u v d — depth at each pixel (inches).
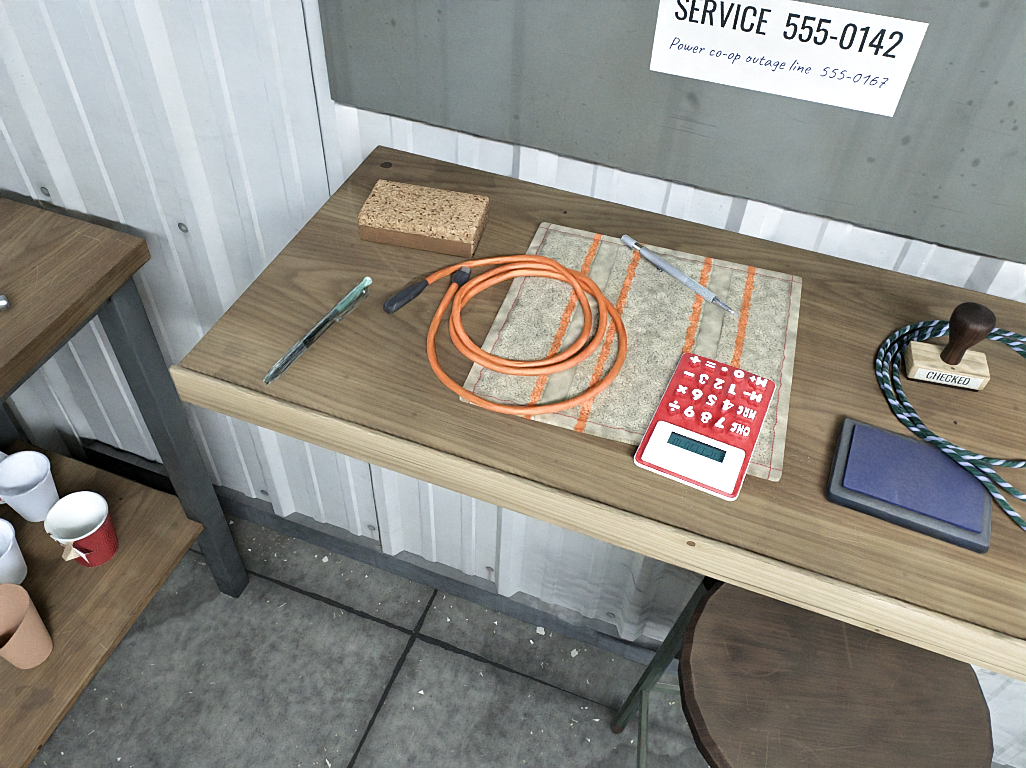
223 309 47.53
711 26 26.51
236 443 59.11
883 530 23.15
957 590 21.96
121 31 37.16
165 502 54.80
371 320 28.06
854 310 29.31
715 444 24.34
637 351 27.30
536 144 31.80
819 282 30.28
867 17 24.75
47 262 37.83
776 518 23.28
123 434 64.64
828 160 28.18
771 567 22.16
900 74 25.51
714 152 29.45
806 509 23.53
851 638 34.77
